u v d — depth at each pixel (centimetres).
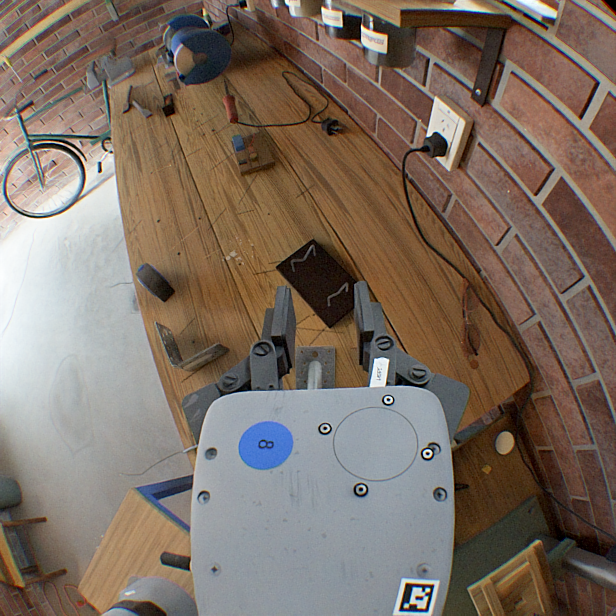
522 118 29.9
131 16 121.6
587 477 39.4
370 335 16.3
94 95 159.2
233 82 86.2
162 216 70.0
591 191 25.4
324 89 79.9
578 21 12.6
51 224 196.3
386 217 63.6
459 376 52.3
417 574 7.8
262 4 75.4
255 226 65.9
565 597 45.3
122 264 173.6
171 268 65.0
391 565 8.1
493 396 50.4
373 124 67.4
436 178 57.0
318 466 10.9
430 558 8.1
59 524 126.7
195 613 42.7
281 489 10.4
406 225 62.6
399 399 12.8
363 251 61.6
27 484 135.3
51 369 157.6
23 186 181.8
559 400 45.4
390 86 52.5
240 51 94.4
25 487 134.6
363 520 9.3
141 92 93.0
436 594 7.2
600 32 11.1
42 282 179.3
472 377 52.0
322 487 10.3
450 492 9.8
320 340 57.0
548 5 17.5
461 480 60.0
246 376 16.1
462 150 44.6
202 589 8.1
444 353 53.9
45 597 107.0
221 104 82.3
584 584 36.9
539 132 28.6
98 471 136.5
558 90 21.9
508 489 57.4
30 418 149.0
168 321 61.2
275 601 7.5
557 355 43.8
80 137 157.4
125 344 157.2
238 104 81.2
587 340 35.1
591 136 21.8
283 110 78.0
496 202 43.9
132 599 37.3
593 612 29.4
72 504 130.8
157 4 122.3
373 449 11.2
